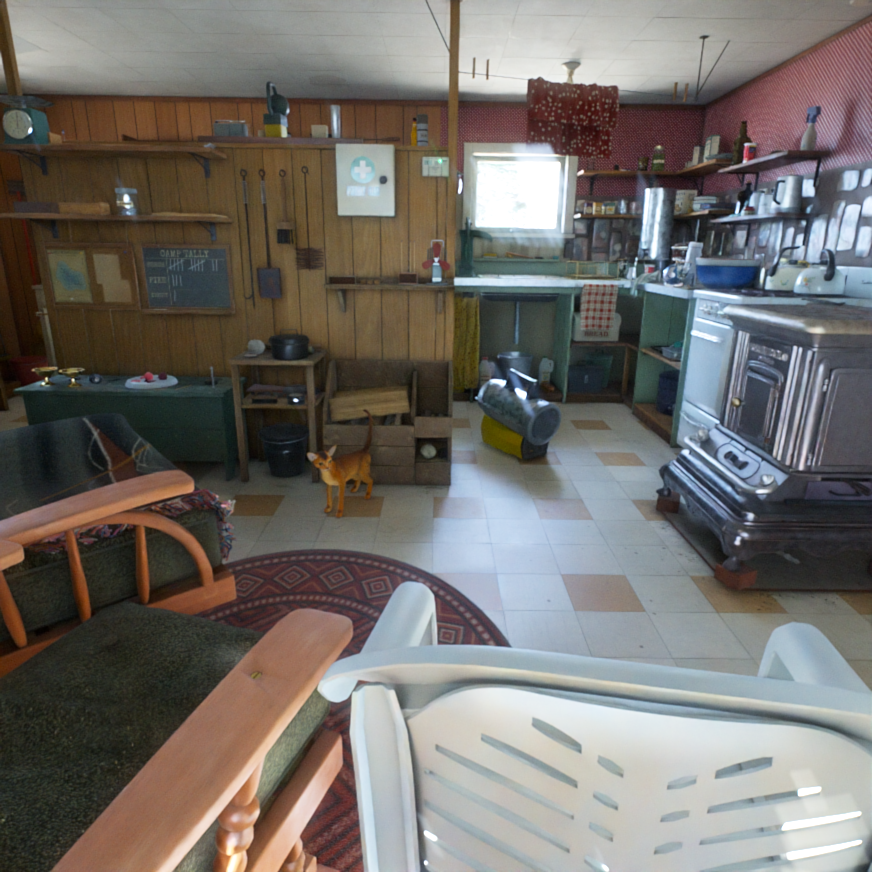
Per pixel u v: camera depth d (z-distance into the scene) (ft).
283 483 9.574
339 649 2.440
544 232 15.673
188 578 4.657
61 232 9.508
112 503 3.707
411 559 7.283
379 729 1.722
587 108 9.587
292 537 7.793
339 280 9.296
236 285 9.760
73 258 9.593
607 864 1.598
